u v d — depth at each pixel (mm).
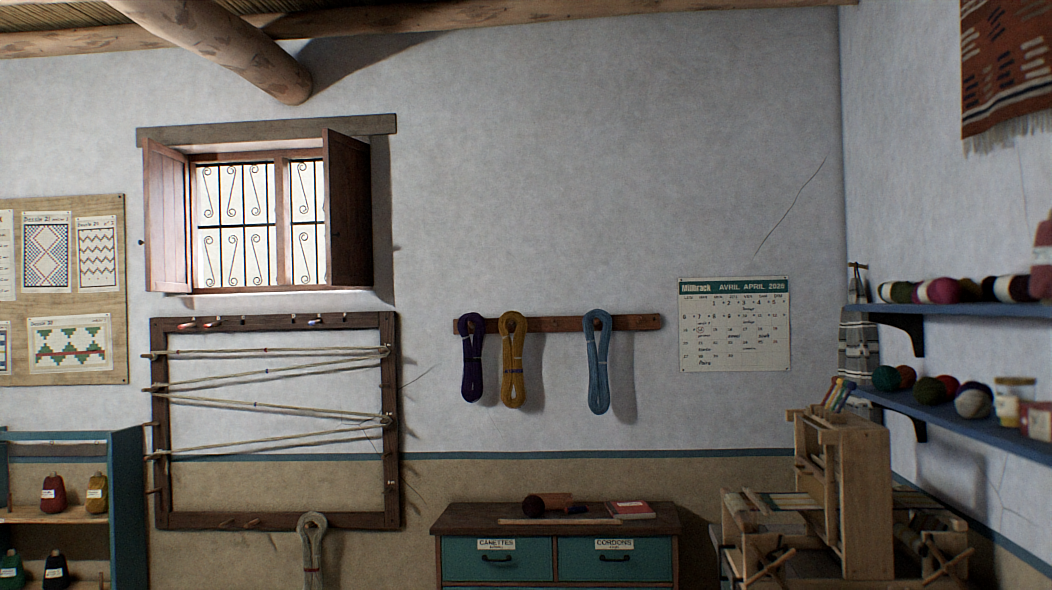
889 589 1830
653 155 3800
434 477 3887
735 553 2723
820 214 3725
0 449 4027
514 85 3863
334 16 3593
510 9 3520
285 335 3960
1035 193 2045
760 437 3746
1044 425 1715
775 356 3736
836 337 3716
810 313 3727
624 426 3805
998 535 2295
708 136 3776
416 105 3907
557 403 3834
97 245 4038
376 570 3911
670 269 3788
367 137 3944
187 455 4005
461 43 3887
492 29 3874
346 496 3927
